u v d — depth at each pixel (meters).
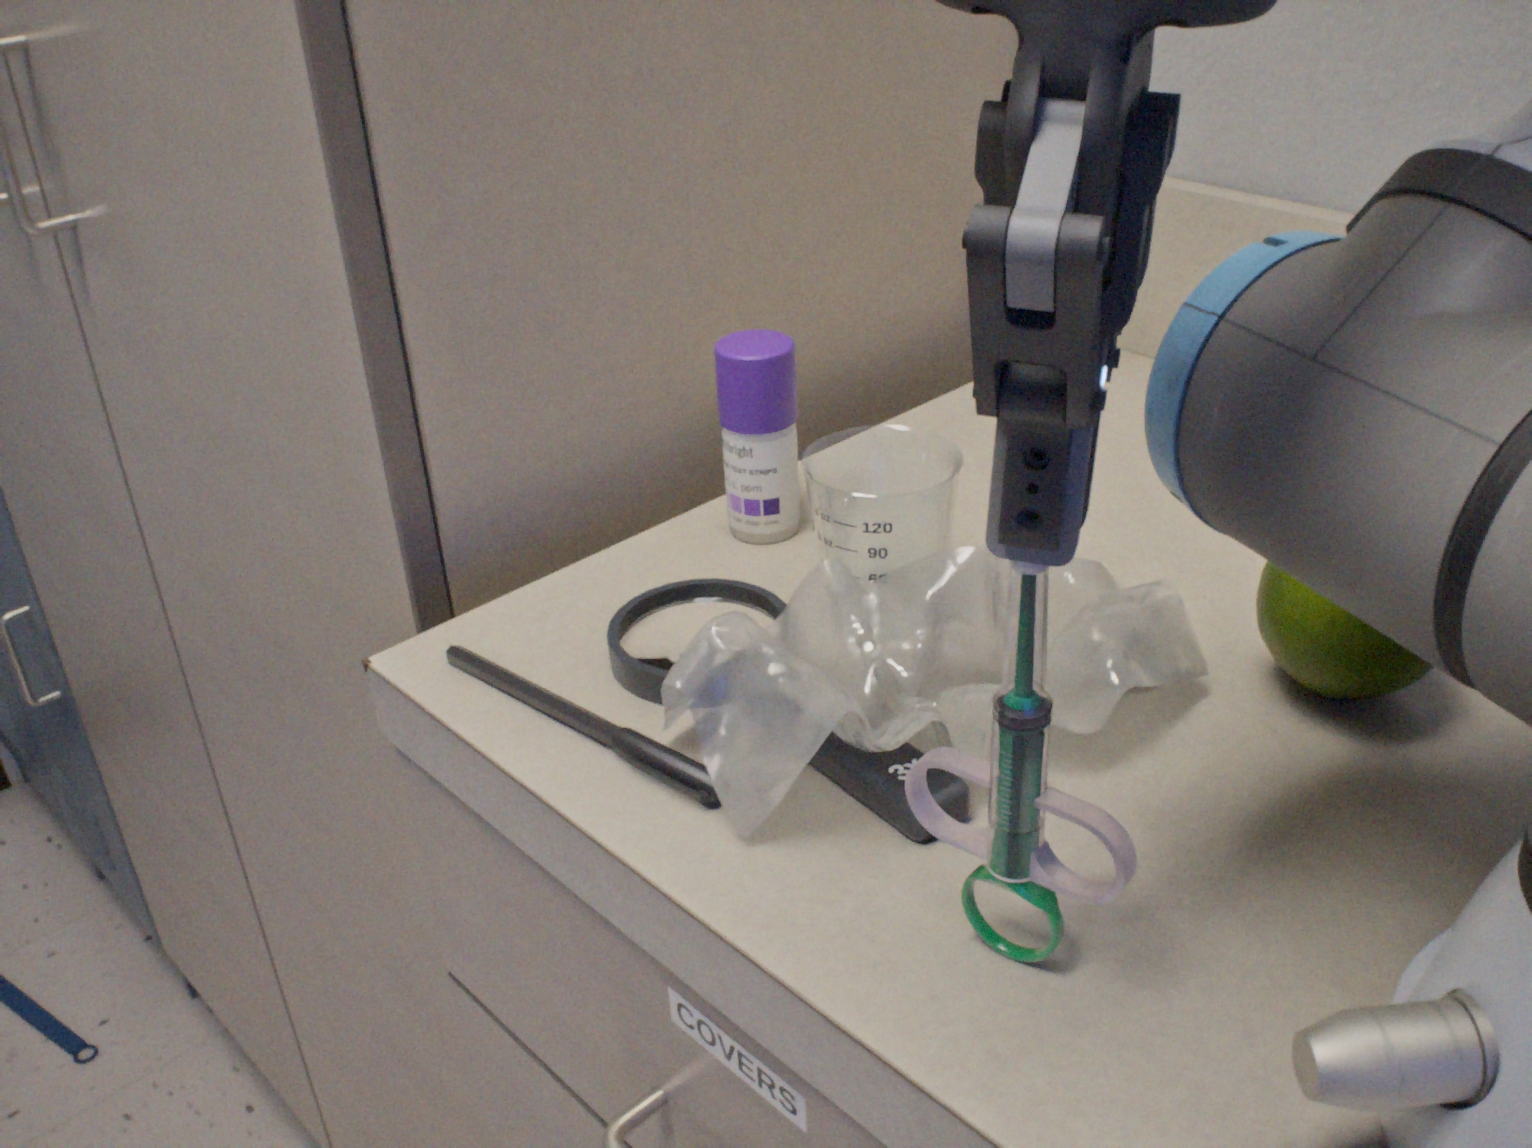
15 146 0.871
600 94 0.643
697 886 0.471
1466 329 0.339
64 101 0.773
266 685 0.896
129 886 1.593
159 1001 1.649
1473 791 0.492
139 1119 1.504
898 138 0.783
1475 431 0.320
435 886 0.651
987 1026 0.415
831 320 0.797
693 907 0.463
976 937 0.445
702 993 0.478
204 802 1.148
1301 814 0.487
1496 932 0.342
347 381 0.631
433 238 0.611
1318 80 0.720
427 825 0.627
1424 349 0.340
